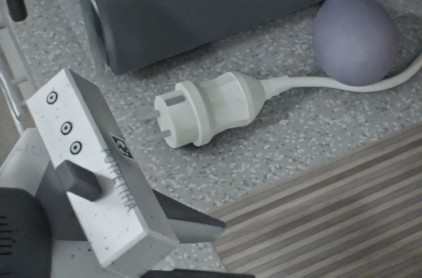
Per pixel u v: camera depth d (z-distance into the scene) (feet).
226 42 2.364
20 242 1.259
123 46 2.183
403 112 2.193
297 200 2.052
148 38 2.199
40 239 1.282
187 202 2.078
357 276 1.928
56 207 1.291
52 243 1.317
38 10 2.480
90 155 1.256
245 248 1.987
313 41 2.202
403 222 2.000
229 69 2.308
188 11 2.191
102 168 1.239
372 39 2.105
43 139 1.307
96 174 1.241
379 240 1.977
